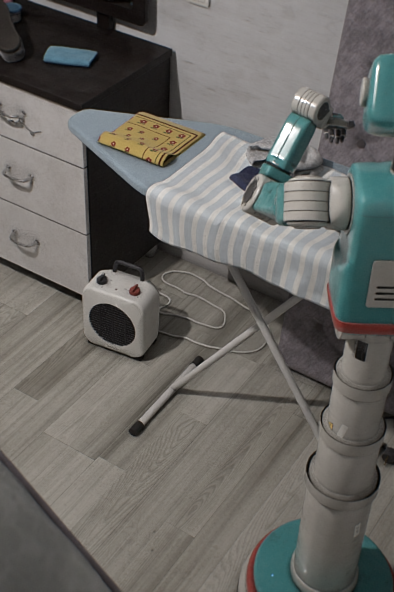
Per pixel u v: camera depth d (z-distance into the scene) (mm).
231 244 2215
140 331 3014
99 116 2538
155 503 2675
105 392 2996
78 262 3145
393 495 2735
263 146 2383
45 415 2911
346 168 2393
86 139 2458
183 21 2992
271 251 2161
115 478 2736
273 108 2976
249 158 2384
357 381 1885
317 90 2856
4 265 3462
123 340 3116
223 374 3080
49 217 3105
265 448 2847
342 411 1939
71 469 2755
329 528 2129
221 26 2924
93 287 3004
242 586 2383
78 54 2941
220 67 3005
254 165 2370
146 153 2374
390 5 2445
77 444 2828
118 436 2858
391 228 1634
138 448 2826
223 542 2586
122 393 2995
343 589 2282
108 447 2824
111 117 2537
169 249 3547
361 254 1665
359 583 2331
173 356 3134
